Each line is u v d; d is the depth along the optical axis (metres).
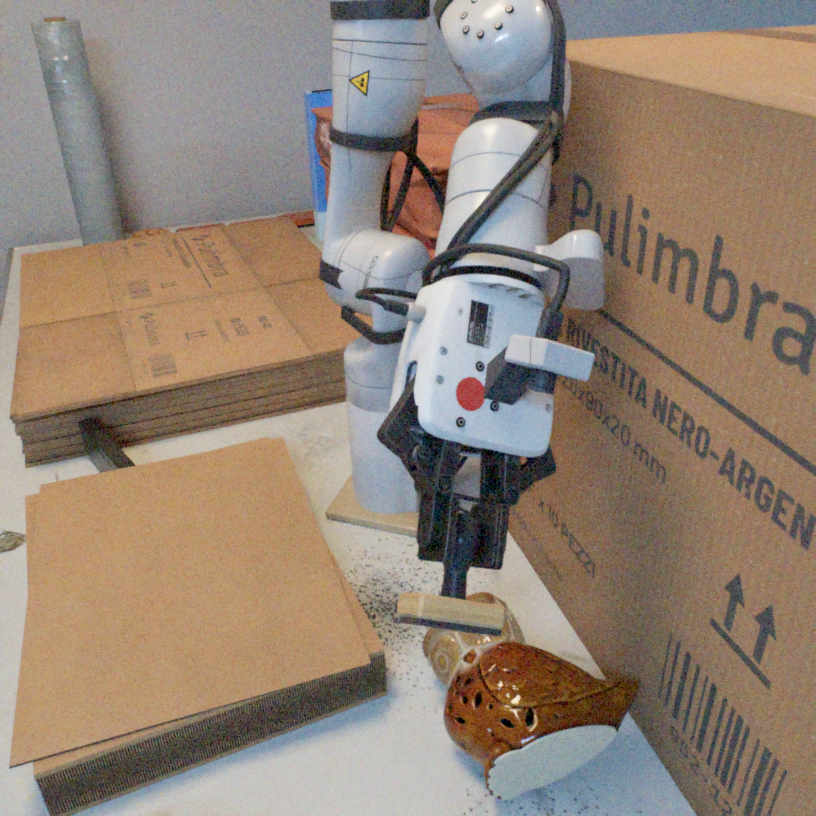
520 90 0.531
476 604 0.464
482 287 0.484
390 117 0.740
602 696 0.629
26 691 0.657
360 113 0.735
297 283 1.386
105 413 1.067
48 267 1.495
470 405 0.469
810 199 0.399
